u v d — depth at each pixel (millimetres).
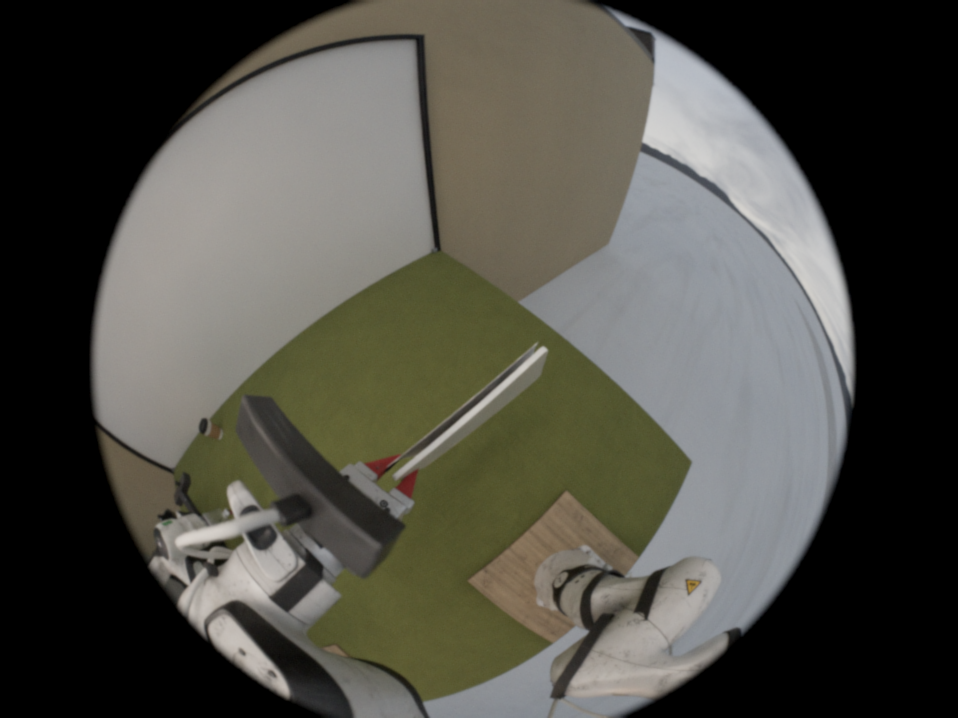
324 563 117
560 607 253
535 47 307
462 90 466
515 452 561
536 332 747
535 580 379
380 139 468
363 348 720
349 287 810
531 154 912
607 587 204
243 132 157
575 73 486
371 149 480
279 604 58
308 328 772
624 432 573
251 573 63
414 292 844
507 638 299
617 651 72
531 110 667
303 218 503
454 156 717
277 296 601
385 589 372
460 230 1055
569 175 1209
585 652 92
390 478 525
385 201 661
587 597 209
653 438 556
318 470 95
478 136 688
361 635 276
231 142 151
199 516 202
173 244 184
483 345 721
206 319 410
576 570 304
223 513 287
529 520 474
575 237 1912
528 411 615
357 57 165
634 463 526
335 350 717
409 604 355
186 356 382
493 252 1343
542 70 452
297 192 429
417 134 523
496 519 478
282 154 306
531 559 413
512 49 314
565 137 910
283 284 594
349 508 84
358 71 217
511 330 750
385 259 842
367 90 296
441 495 508
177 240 191
